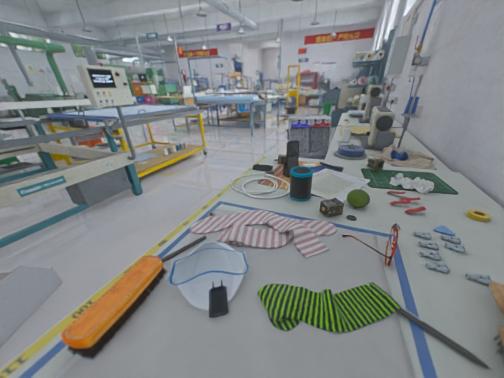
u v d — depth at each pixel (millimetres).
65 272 1527
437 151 1307
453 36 1416
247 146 4537
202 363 323
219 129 6378
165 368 319
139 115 2683
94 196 2112
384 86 4029
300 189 733
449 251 527
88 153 2568
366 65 4831
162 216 2145
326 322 367
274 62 18673
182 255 526
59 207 2356
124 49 12716
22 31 8987
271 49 18322
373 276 459
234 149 4345
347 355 330
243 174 1001
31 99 8247
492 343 348
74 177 1922
